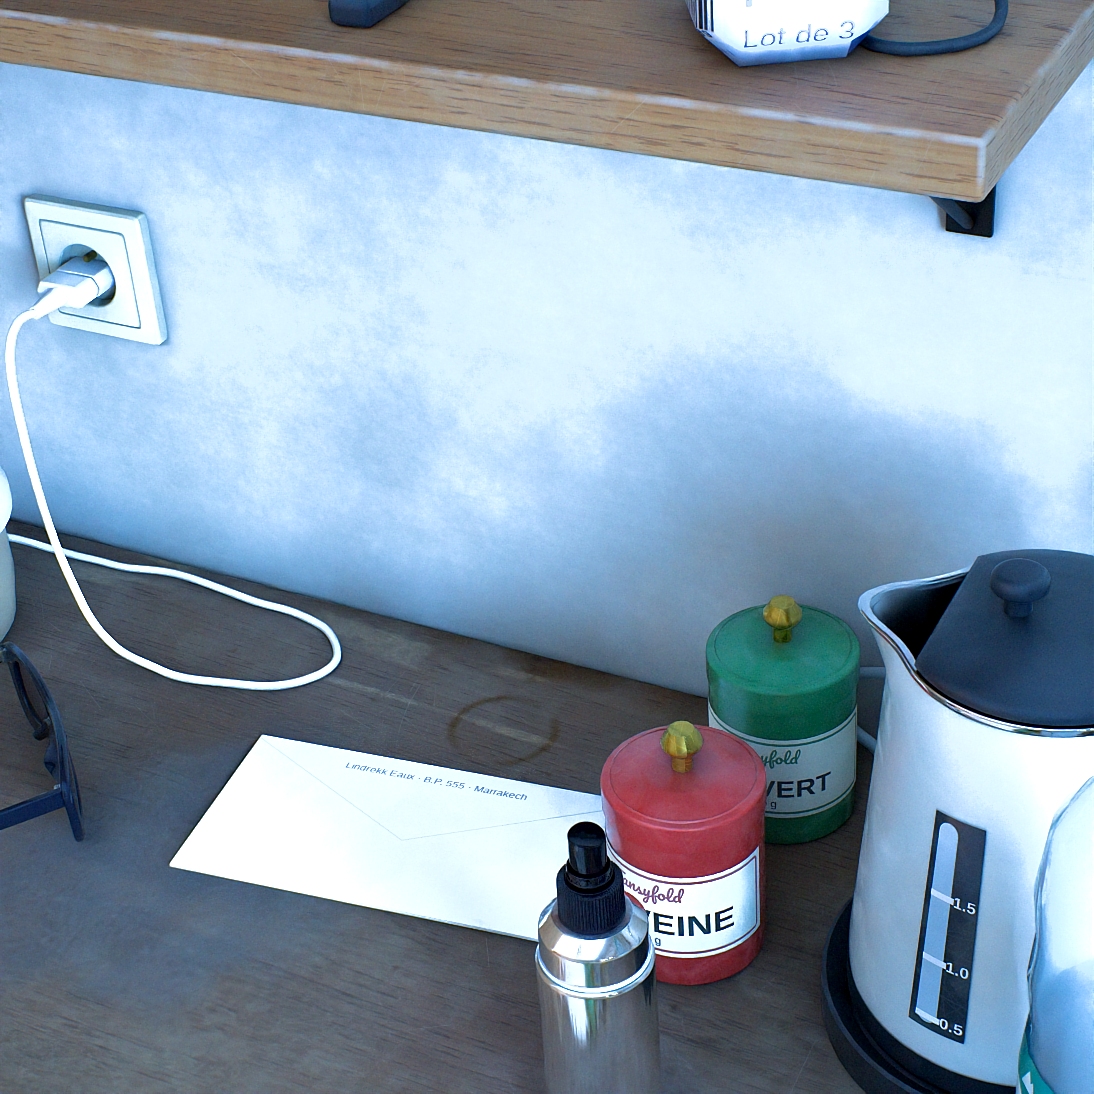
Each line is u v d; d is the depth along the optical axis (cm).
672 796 98.0
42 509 124.6
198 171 118.5
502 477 120.0
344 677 124.5
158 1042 101.7
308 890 109.3
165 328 125.9
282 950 106.2
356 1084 98.7
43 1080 100.1
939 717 86.0
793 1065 97.9
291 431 125.8
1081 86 92.5
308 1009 102.8
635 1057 91.0
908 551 109.7
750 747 101.2
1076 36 79.7
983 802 85.9
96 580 134.6
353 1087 98.5
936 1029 92.1
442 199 111.7
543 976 89.6
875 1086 95.1
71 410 133.7
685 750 97.9
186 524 134.4
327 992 103.6
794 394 107.9
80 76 118.8
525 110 79.6
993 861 86.9
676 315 108.7
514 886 108.6
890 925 92.5
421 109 81.7
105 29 86.9
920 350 103.1
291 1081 99.1
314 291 119.2
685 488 114.3
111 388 131.0
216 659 126.8
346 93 83.0
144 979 105.2
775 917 105.9
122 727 122.0
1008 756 84.4
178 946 107.0
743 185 102.9
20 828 115.3
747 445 110.9
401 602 129.1
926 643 87.5
